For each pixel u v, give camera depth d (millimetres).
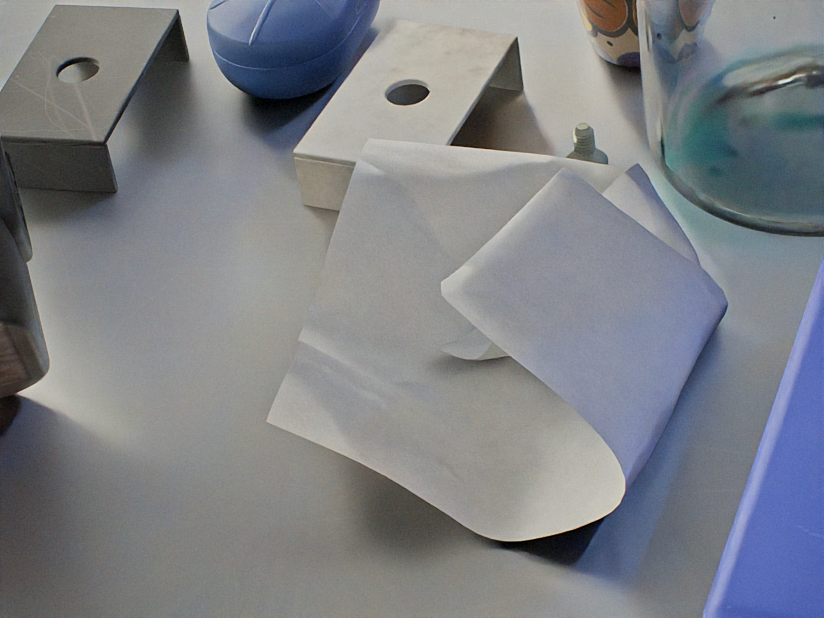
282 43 688
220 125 701
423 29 693
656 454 575
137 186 683
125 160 693
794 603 486
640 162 662
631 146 668
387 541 564
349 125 661
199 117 705
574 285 558
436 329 612
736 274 621
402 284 614
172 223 668
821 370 537
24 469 599
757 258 625
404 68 679
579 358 546
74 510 585
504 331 542
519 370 598
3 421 613
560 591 545
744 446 573
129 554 571
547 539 558
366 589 553
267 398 607
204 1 753
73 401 616
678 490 565
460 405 594
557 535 558
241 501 580
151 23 713
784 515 505
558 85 695
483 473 574
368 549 563
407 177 626
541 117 684
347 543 565
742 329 605
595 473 560
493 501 566
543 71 701
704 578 543
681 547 551
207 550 569
